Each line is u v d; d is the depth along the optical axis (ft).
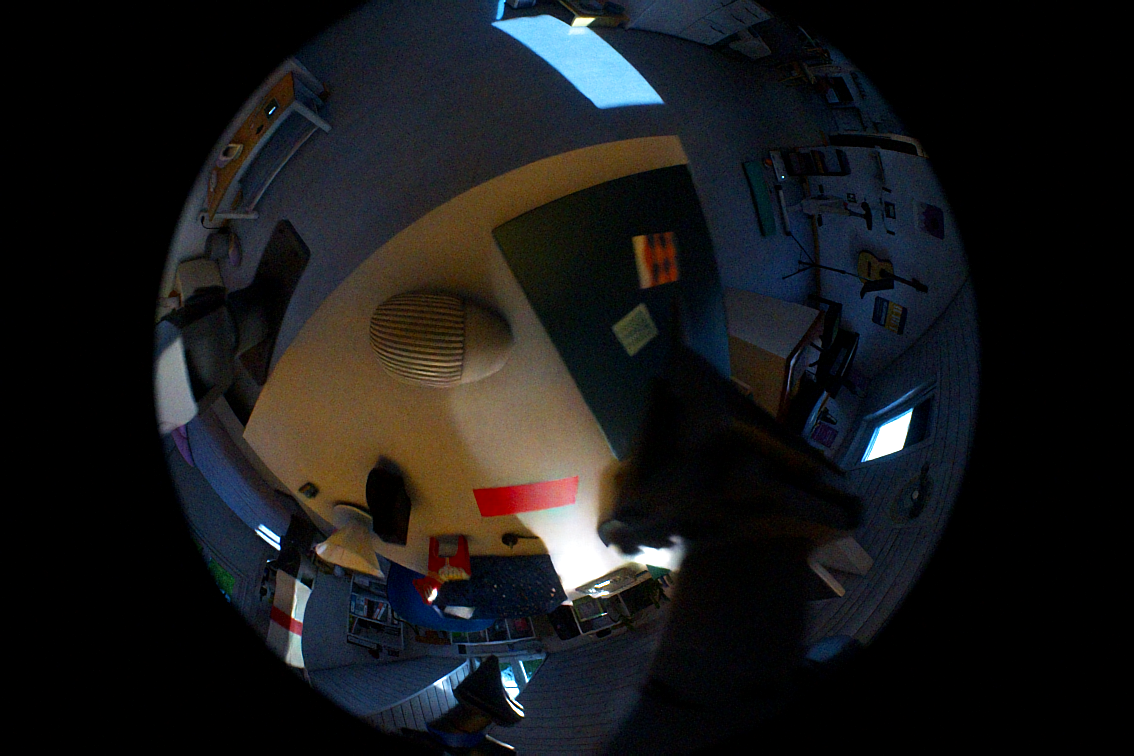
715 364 0.947
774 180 3.685
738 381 3.330
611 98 2.301
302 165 1.166
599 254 0.622
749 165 3.173
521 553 1.269
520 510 1.050
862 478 2.221
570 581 1.833
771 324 2.972
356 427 0.649
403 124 1.698
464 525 1.002
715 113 2.641
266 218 1.168
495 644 4.201
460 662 3.212
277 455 0.519
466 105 1.878
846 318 5.120
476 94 1.817
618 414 0.871
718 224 3.784
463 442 0.807
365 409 0.641
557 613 4.464
